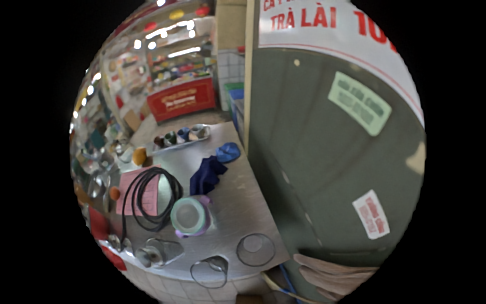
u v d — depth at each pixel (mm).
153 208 238
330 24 51
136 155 307
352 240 89
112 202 178
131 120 1700
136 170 321
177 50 2332
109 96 764
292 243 356
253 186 330
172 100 1742
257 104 436
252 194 312
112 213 143
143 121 2185
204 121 2034
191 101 1939
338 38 61
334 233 145
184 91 1726
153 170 326
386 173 57
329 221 168
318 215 206
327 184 179
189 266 141
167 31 946
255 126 526
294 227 332
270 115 357
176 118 2151
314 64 135
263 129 443
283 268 471
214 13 806
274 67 249
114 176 268
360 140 101
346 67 82
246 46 358
